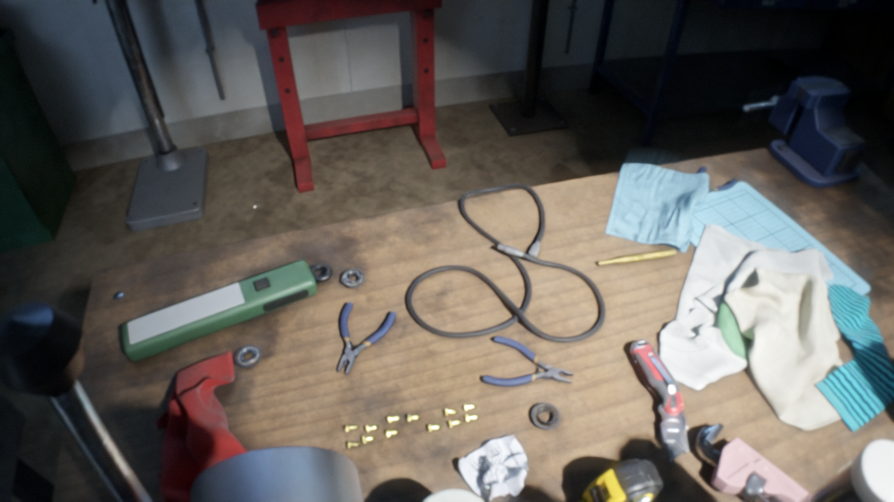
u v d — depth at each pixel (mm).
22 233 2030
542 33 2451
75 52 2114
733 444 557
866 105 3115
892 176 2529
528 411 616
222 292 700
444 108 2881
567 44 2800
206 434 521
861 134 2832
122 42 1960
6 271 1988
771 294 696
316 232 835
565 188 919
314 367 657
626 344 684
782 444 575
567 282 762
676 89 2705
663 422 588
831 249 815
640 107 2600
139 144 2525
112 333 687
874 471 315
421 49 2259
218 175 2447
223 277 765
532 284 759
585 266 785
